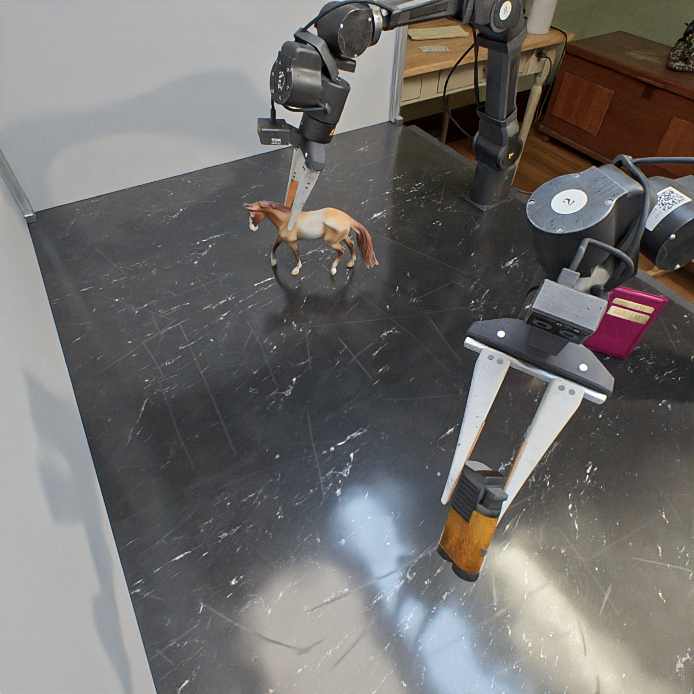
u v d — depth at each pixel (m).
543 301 0.309
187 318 0.815
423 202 1.066
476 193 1.044
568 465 0.639
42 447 0.452
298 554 0.558
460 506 0.330
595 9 2.850
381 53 1.201
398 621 0.513
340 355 0.763
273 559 0.554
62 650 0.311
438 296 0.859
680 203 0.360
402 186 1.111
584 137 2.682
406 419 0.684
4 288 0.572
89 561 0.442
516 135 0.932
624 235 0.358
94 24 0.870
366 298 0.853
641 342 0.789
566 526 0.584
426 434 0.668
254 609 0.519
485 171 0.999
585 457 0.647
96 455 0.641
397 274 0.899
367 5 0.627
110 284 0.871
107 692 0.352
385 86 1.269
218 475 0.623
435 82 1.799
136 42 0.920
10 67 0.848
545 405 0.354
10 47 0.831
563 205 0.341
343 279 0.887
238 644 0.497
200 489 0.610
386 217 1.025
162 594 0.528
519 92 2.969
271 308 0.833
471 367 0.750
